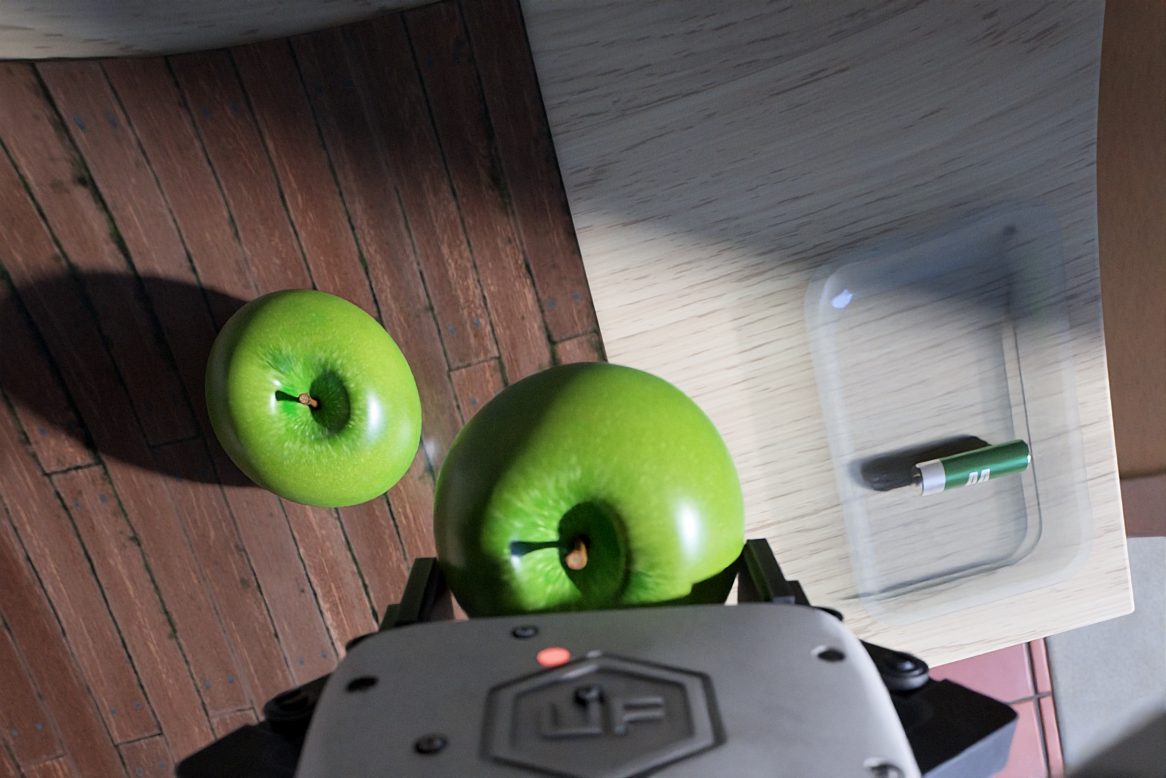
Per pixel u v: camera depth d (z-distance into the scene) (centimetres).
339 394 34.6
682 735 14.2
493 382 40.5
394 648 16.9
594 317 40.2
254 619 42.4
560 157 39.0
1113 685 135.1
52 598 41.7
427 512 41.7
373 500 41.4
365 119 38.1
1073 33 39.3
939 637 44.7
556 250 39.5
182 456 40.6
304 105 37.9
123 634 42.2
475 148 38.5
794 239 40.2
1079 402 42.5
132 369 39.7
